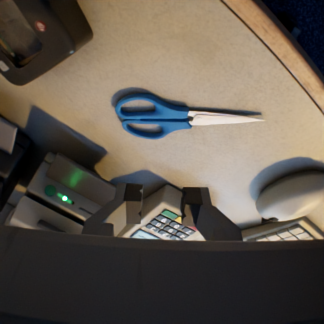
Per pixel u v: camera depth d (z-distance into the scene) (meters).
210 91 0.208
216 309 0.077
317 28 0.744
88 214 0.336
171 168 0.310
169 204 0.324
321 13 0.700
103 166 0.343
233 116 0.218
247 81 0.191
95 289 0.079
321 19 0.716
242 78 0.190
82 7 0.169
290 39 0.163
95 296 0.077
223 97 0.210
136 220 0.139
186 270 0.089
